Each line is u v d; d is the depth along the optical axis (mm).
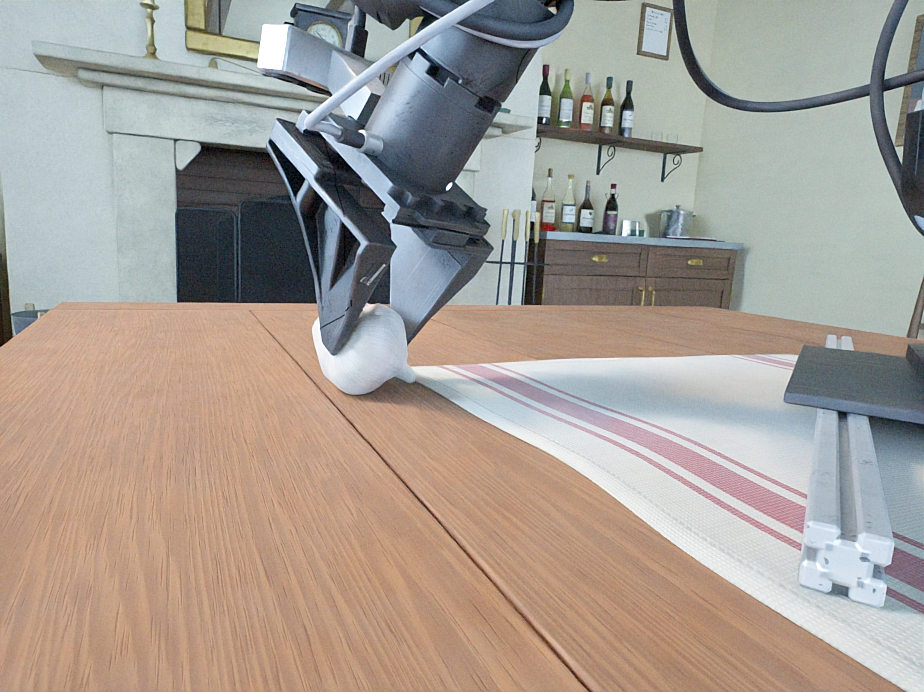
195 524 200
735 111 3533
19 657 137
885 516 182
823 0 3058
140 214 2085
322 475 245
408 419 326
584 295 3047
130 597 160
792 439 325
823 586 176
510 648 148
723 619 165
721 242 3301
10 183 1987
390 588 170
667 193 3733
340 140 309
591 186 3508
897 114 2760
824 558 175
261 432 292
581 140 3361
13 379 362
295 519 207
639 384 435
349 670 137
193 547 186
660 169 3681
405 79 316
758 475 269
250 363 438
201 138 2110
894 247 2780
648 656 148
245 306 744
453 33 299
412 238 394
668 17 3496
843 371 375
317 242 351
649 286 3187
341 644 146
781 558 196
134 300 2122
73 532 191
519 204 2730
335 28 2121
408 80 315
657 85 3568
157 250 2124
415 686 134
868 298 2886
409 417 330
